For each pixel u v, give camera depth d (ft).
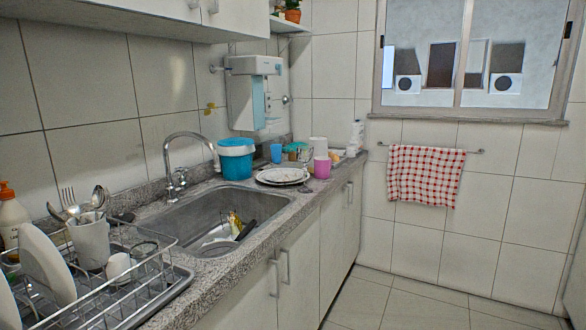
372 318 5.614
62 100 2.869
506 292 5.864
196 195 4.016
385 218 6.639
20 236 1.793
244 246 2.769
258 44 5.642
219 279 2.325
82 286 2.239
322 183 4.410
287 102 6.717
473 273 6.063
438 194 5.810
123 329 1.756
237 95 4.858
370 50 5.913
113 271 2.132
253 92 4.731
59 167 2.909
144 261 1.898
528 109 5.221
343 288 6.440
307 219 4.007
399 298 6.112
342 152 6.246
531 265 5.549
